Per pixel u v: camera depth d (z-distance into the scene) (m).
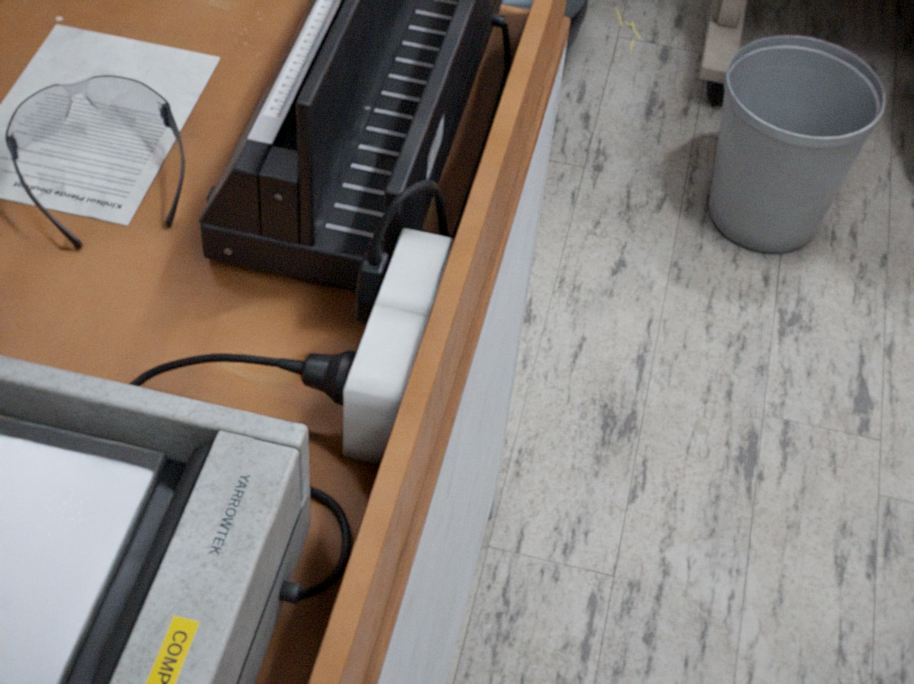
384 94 1.233
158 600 0.809
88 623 0.843
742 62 2.406
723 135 2.393
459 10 1.189
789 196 2.368
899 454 2.228
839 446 2.231
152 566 0.839
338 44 1.039
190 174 1.224
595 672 1.945
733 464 2.194
